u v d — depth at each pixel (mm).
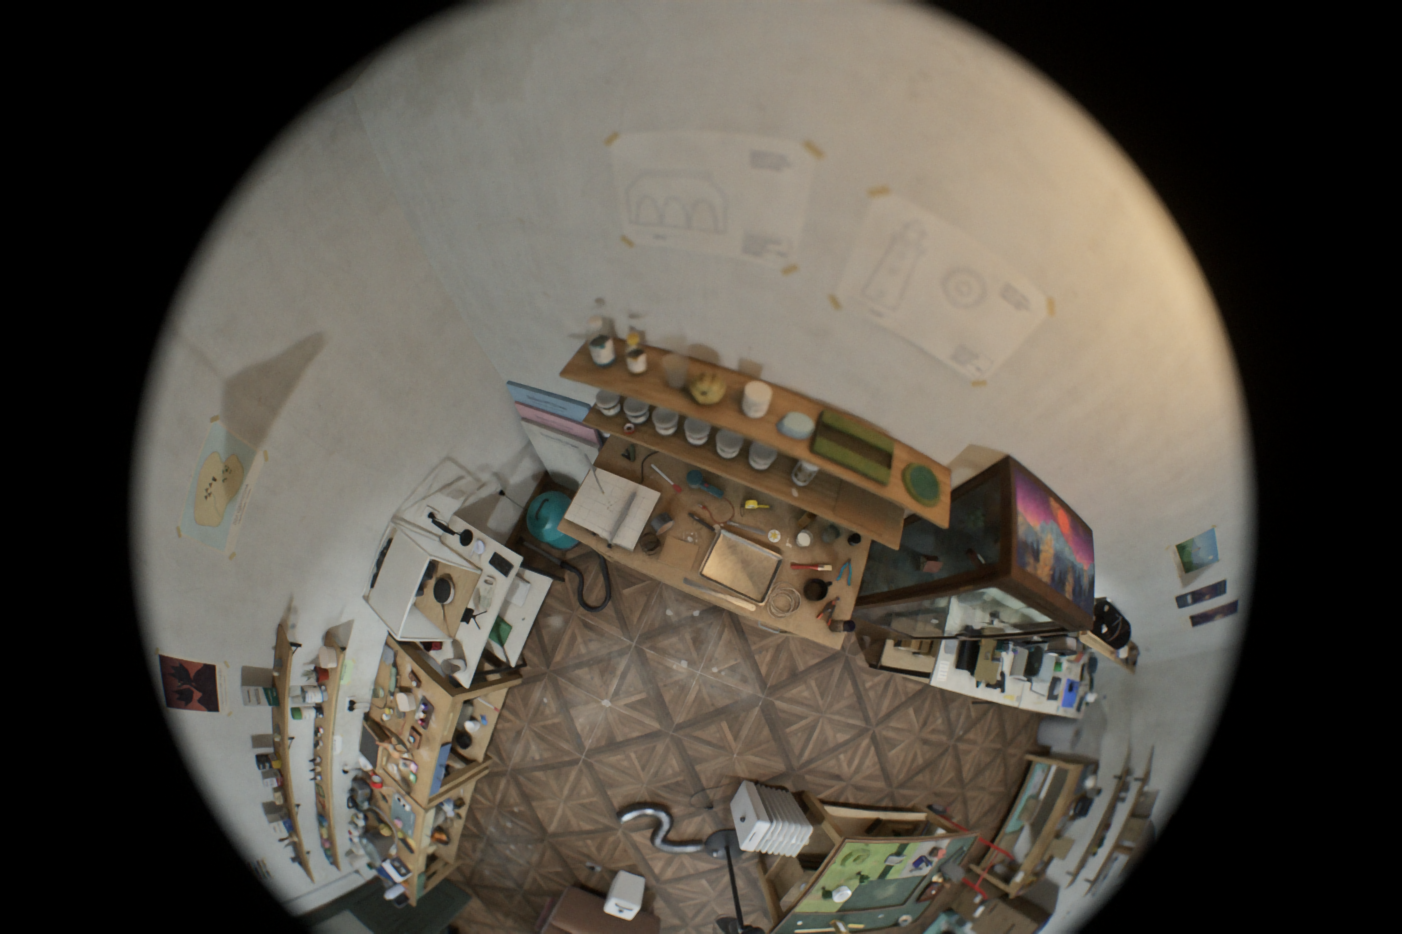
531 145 344
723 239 536
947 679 1270
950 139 137
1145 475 265
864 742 1811
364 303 594
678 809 1675
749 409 837
